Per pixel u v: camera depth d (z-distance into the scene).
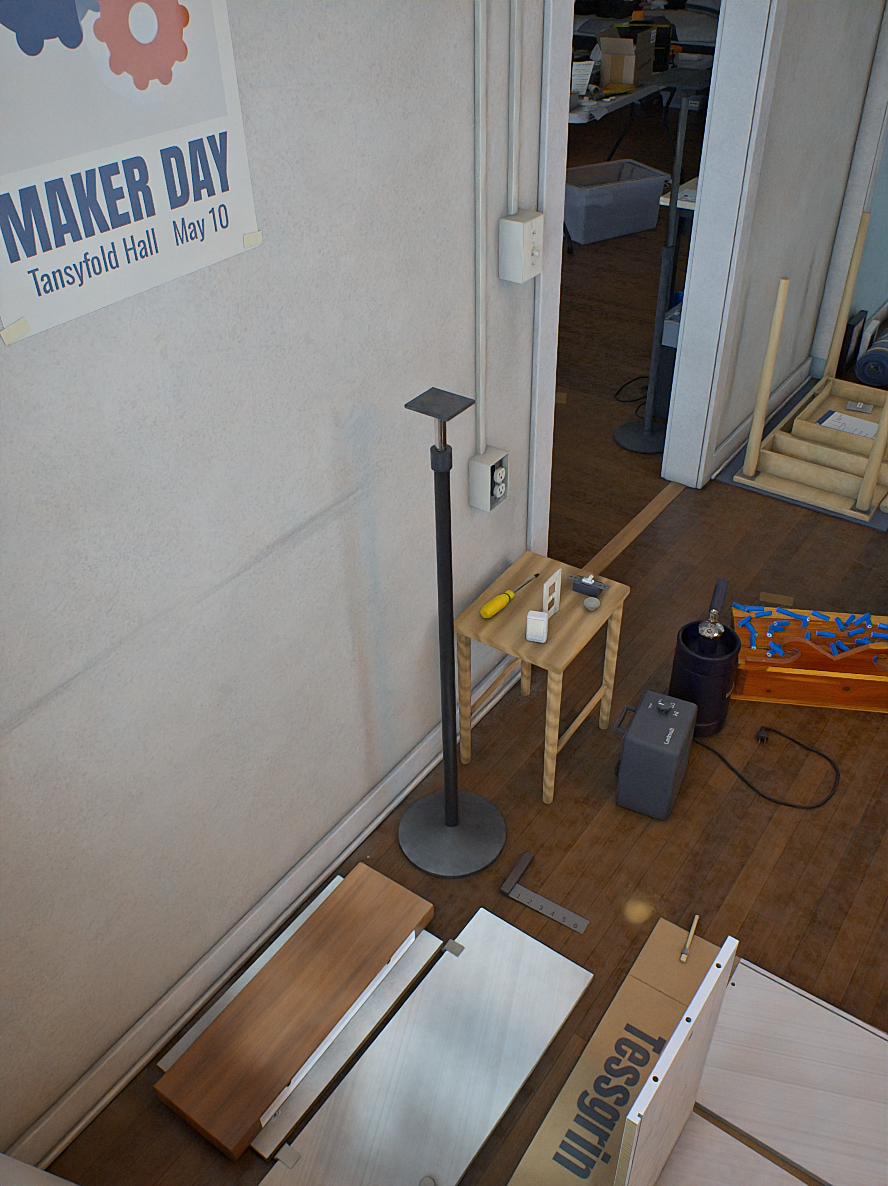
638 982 1.986
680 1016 1.927
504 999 1.954
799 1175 1.694
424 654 2.276
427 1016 1.929
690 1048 1.419
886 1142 1.719
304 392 1.625
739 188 2.869
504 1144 1.752
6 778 1.394
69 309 1.217
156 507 1.448
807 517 3.324
